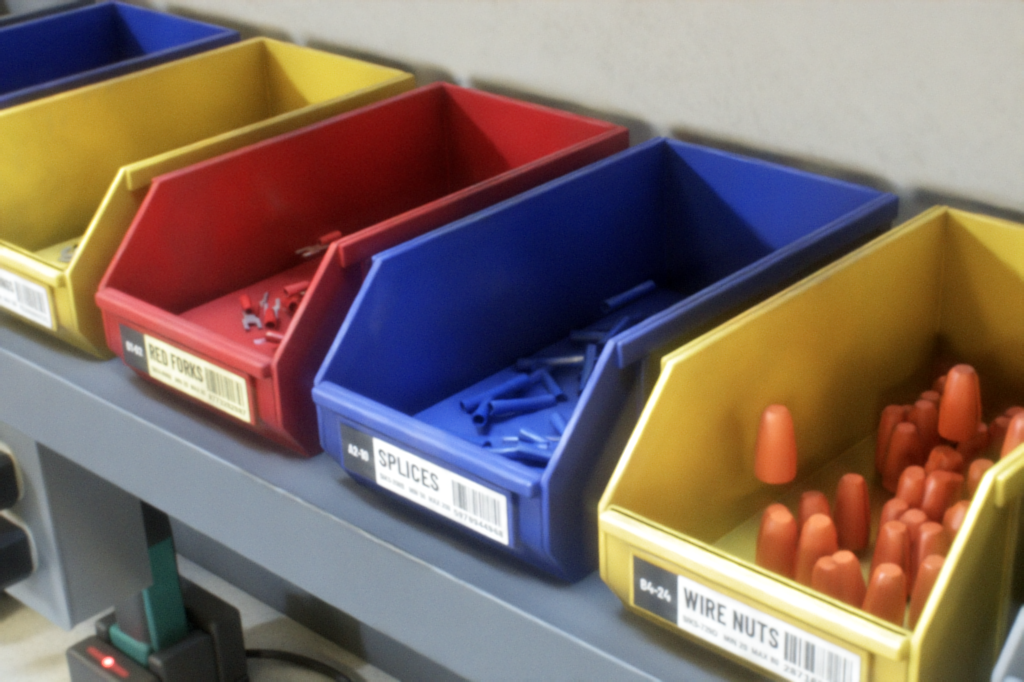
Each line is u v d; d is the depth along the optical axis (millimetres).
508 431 579
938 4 679
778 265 554
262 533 591
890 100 710
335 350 562
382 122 722
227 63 809
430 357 598
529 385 604
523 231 617
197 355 603
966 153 694
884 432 550
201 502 613
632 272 673
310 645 1053
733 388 516
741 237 656
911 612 477
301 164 695
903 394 602
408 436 529
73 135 757
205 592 1004
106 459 652
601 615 507
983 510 426
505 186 633
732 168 647
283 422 585
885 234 569
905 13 690
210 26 846
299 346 581
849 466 573
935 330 607
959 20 675
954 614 430
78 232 773
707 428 511
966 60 679
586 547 521
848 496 510
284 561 587
